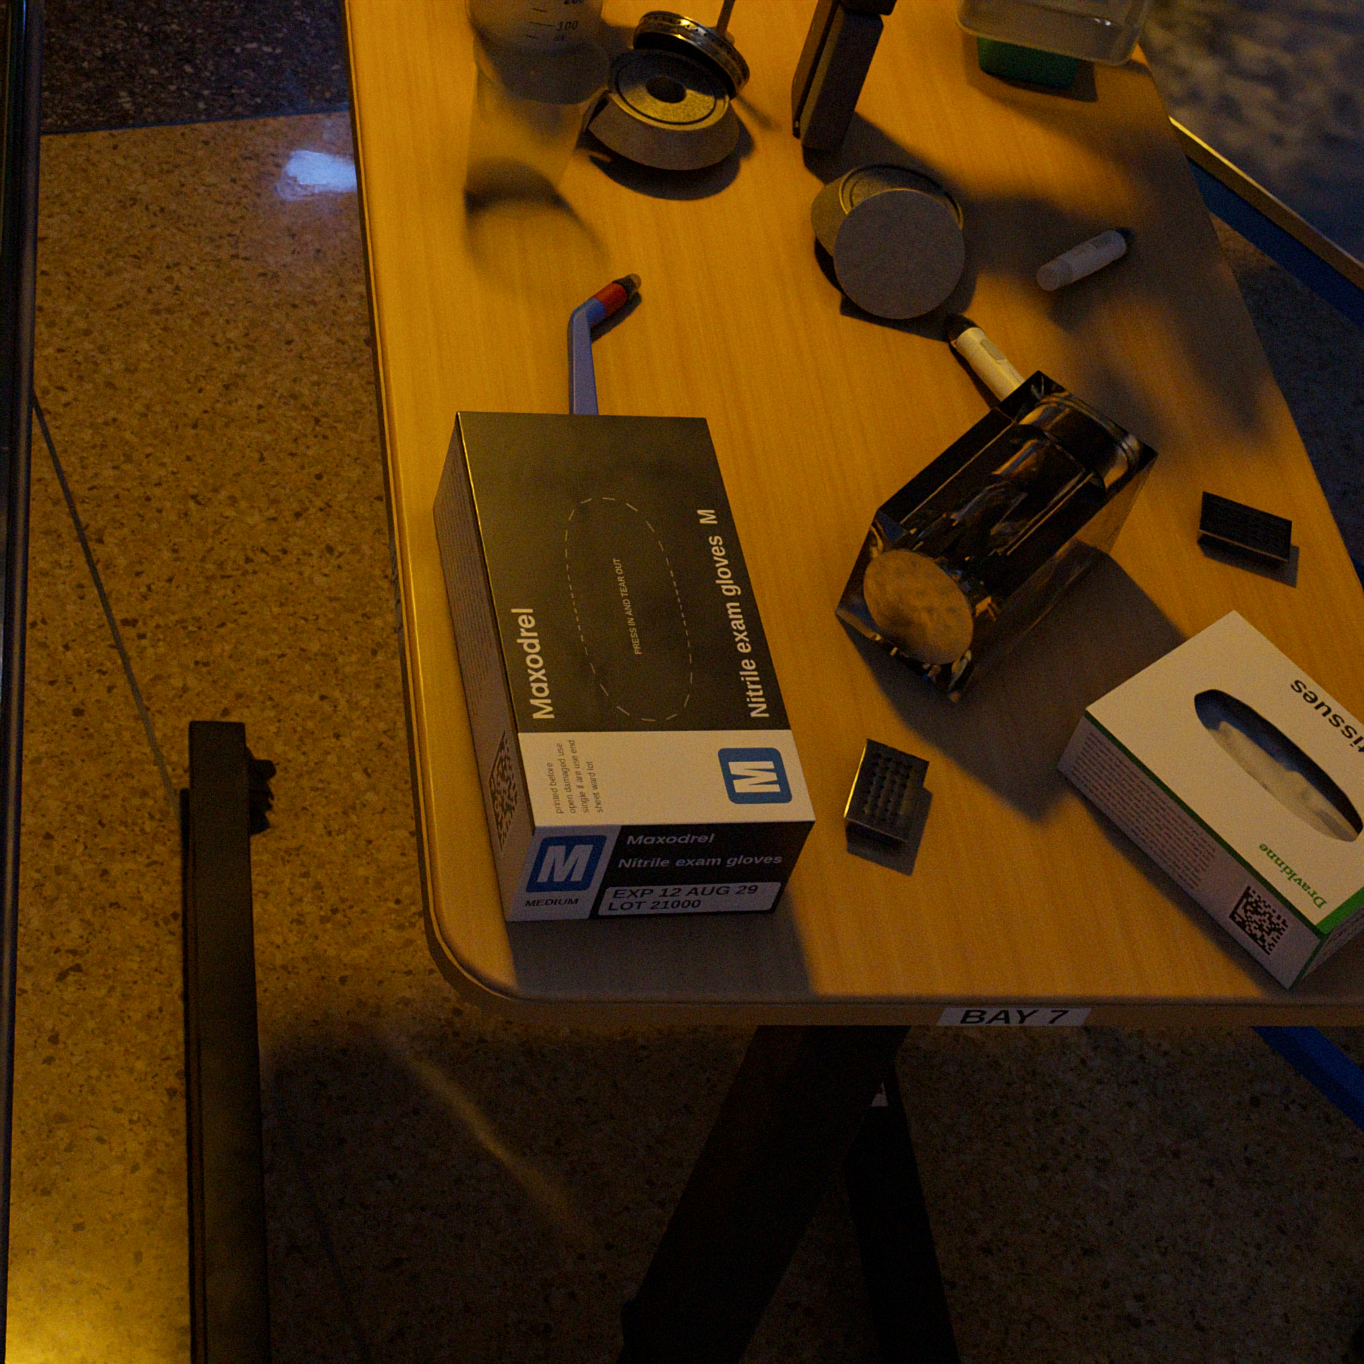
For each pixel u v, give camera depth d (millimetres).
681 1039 2189
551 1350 1976
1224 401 1585
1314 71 1935
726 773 1211
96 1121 2016
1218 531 1487
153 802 2226
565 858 1186
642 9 1717
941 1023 1249
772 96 1686
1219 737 1351
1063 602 1436
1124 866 1319
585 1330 1994
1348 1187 2245
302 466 2527
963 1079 2228
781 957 1233
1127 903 1303
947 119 1714
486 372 1453
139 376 2558
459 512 1317
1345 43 1971
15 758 1484
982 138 1708
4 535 1600
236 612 2387
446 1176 2054
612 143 1586
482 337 1471
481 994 1191
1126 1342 2094
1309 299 3081
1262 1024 1293
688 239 1570
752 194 1614
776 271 1569
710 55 1605
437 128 1586
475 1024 2153
